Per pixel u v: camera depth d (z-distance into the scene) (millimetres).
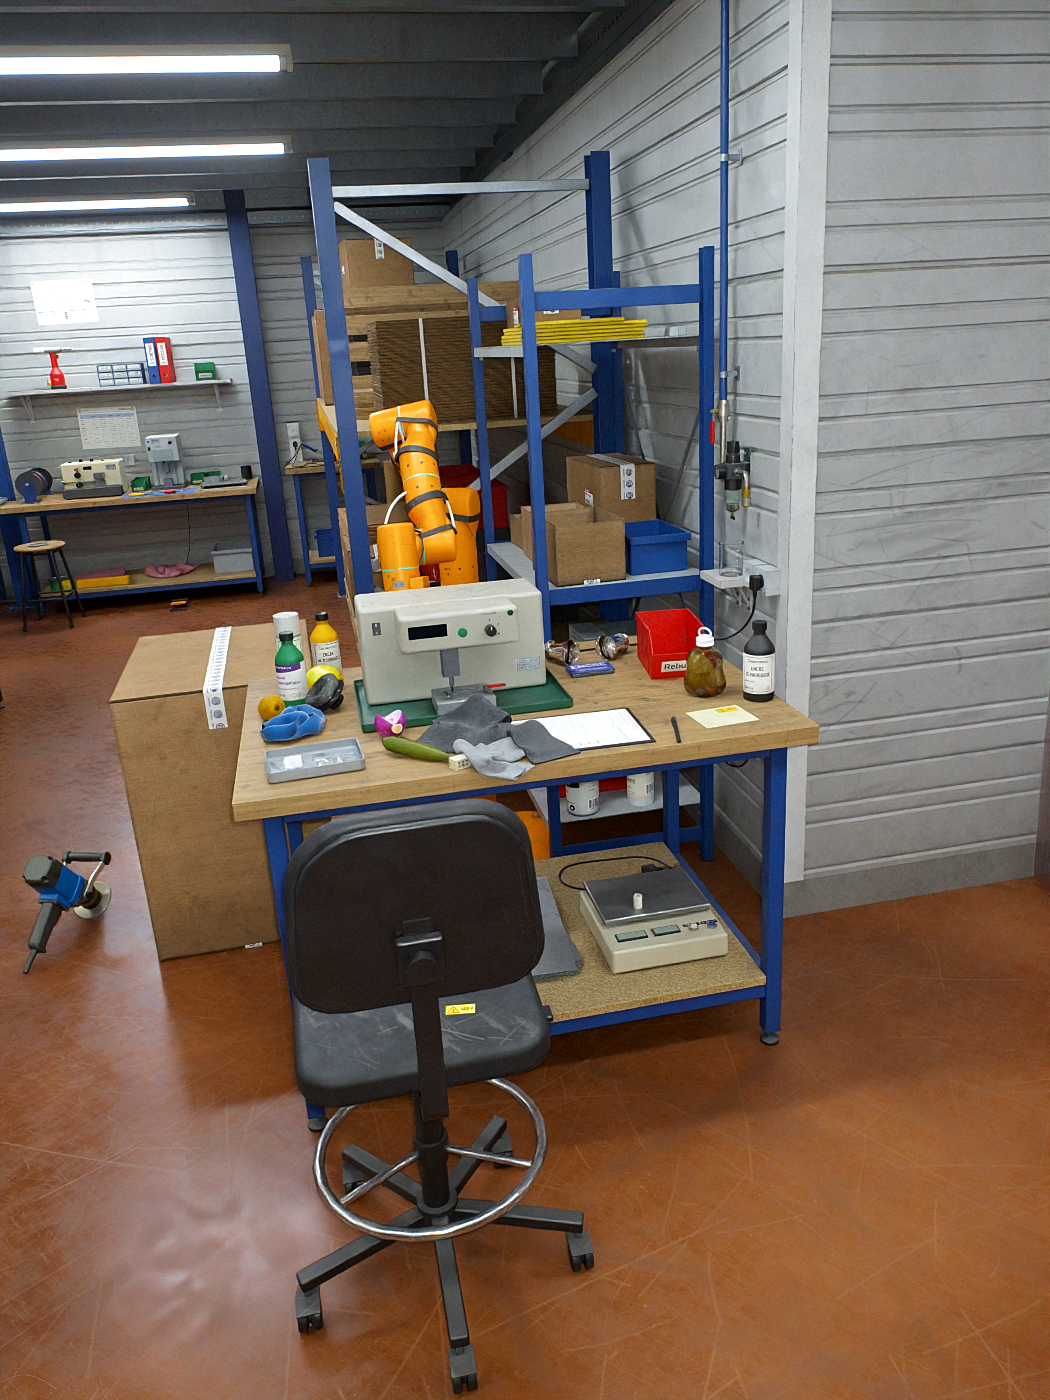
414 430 2927
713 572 3109
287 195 7679
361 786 2106
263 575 8410
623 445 3931
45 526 7949
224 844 3035
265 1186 2241
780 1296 1915
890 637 2925
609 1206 2136
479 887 1506
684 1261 1999
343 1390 1789
